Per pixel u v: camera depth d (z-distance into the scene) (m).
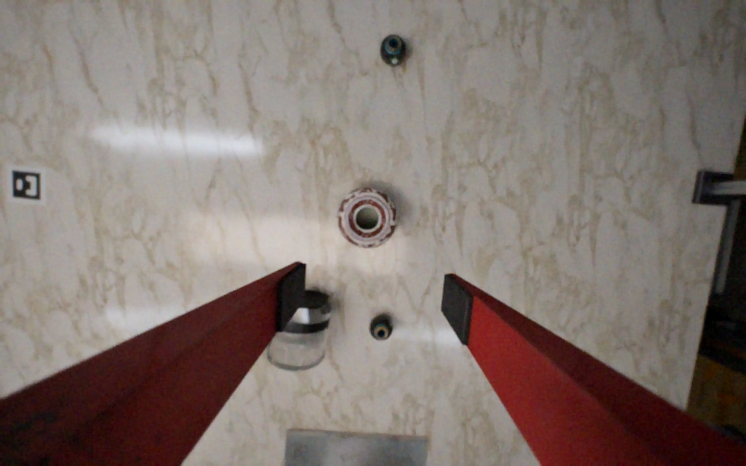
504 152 0.565
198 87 0.538
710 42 0.553
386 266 0.582
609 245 0.589
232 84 0.539
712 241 0.594
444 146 0.561
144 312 0.579
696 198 0.575
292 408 0.608
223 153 0.552
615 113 0.562
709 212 0.587
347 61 0.540
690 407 1.138
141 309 0.579
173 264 0.571
